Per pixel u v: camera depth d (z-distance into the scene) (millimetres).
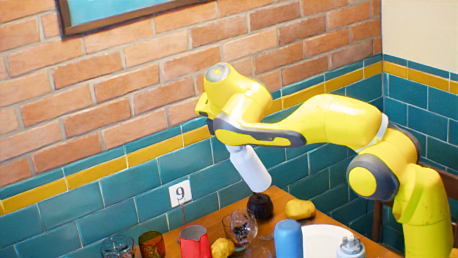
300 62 2235
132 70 1870
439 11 2157
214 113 1701
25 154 1748
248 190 2260
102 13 1750
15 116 1698
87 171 1873
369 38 2401
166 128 1995
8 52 1639
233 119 1551
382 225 2777
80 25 1710
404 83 2414
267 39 2119
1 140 1692
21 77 1680
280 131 1476
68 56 1739
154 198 2038
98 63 1797
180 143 2037
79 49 1752
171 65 1938
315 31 2229
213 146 2115
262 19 2084
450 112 2261
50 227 1851
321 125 1434
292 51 2196
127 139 1921
